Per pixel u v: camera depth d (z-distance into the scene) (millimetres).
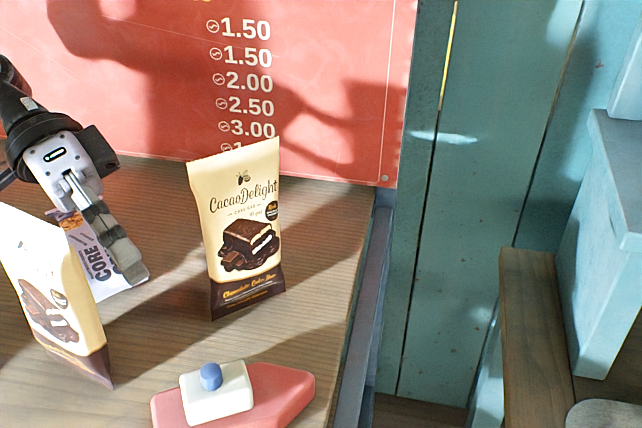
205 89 662
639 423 593
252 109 666
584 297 629
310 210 689
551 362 652
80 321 450
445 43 776
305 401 488
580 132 817
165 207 692
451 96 821
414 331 1136
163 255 632
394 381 1246
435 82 813
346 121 651
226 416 460
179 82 663
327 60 611
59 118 519
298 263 623
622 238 502
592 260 618
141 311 574
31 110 524
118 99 695
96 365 484
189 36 626
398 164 673
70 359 499
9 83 532
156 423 457
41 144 504
